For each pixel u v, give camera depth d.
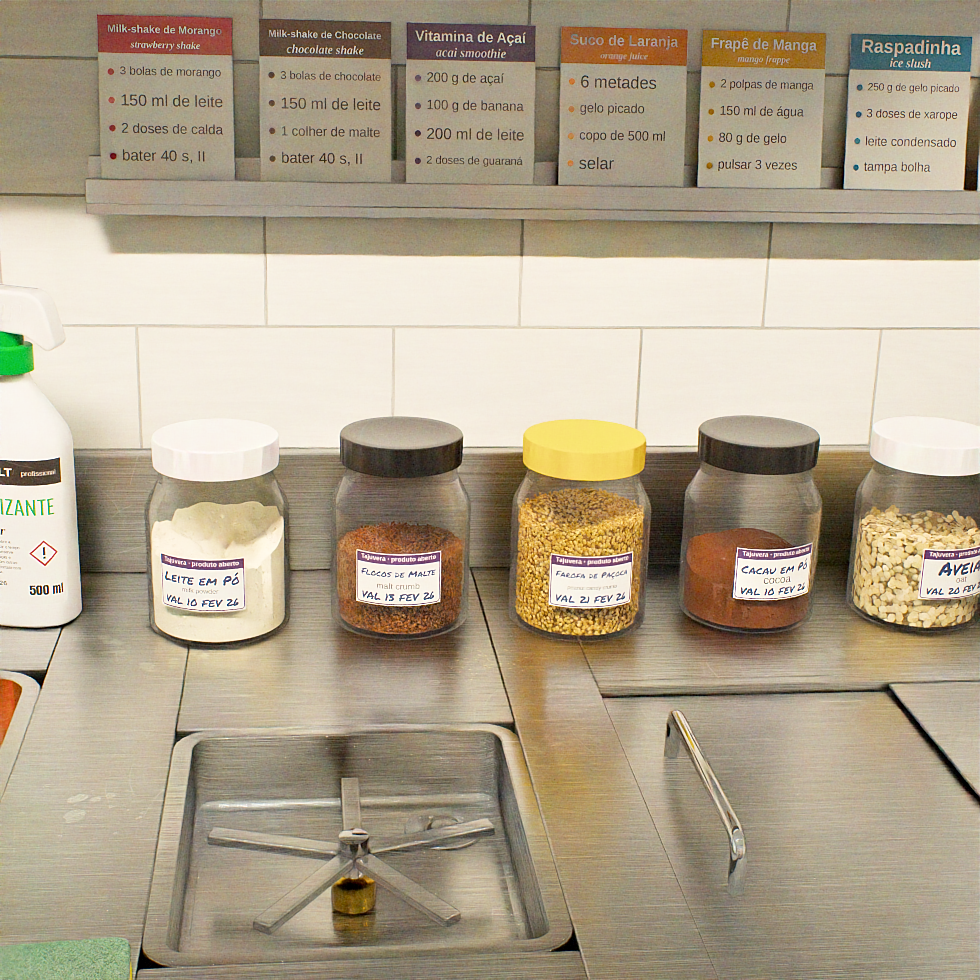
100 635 1.169
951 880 0.896
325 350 1.265
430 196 1.207
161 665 1.122
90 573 1.287
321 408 1.280
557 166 1.237
